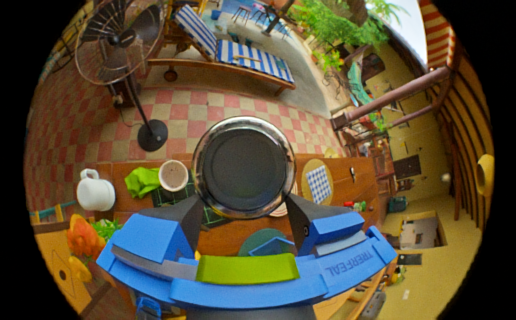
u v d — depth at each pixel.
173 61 0.927
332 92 3.642
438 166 2.570
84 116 0.530
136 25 0.167
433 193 2.771
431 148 2.977
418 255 1.044
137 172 0.320
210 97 1.363
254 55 1.407
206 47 0.954
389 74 4.465
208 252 0.393
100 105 0.668
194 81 1.302
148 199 0.341
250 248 0.465
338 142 2.521
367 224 1.061
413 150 4.083
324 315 0.384
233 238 0.451
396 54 3.411
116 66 0.232
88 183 0.146
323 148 2.156
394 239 3.834
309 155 1.228
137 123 0.918
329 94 3.430
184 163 0.432
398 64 3.616
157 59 0.828
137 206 0.314
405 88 1.044
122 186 0.298
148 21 0.197
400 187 4.830
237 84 1.590
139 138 0.901
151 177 0.356
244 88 1.629
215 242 0.416
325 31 2.933
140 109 0.610
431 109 1.392
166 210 0.074
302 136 1.939
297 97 2.161
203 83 1.355
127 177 0.313
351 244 0.060
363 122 2.196
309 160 0.744
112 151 0.744
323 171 0.777
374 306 0.598
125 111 0.853
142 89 0.971
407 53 1.559
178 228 0.061
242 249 0.450
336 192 0.823
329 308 0.430
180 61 0.962
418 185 3.760
